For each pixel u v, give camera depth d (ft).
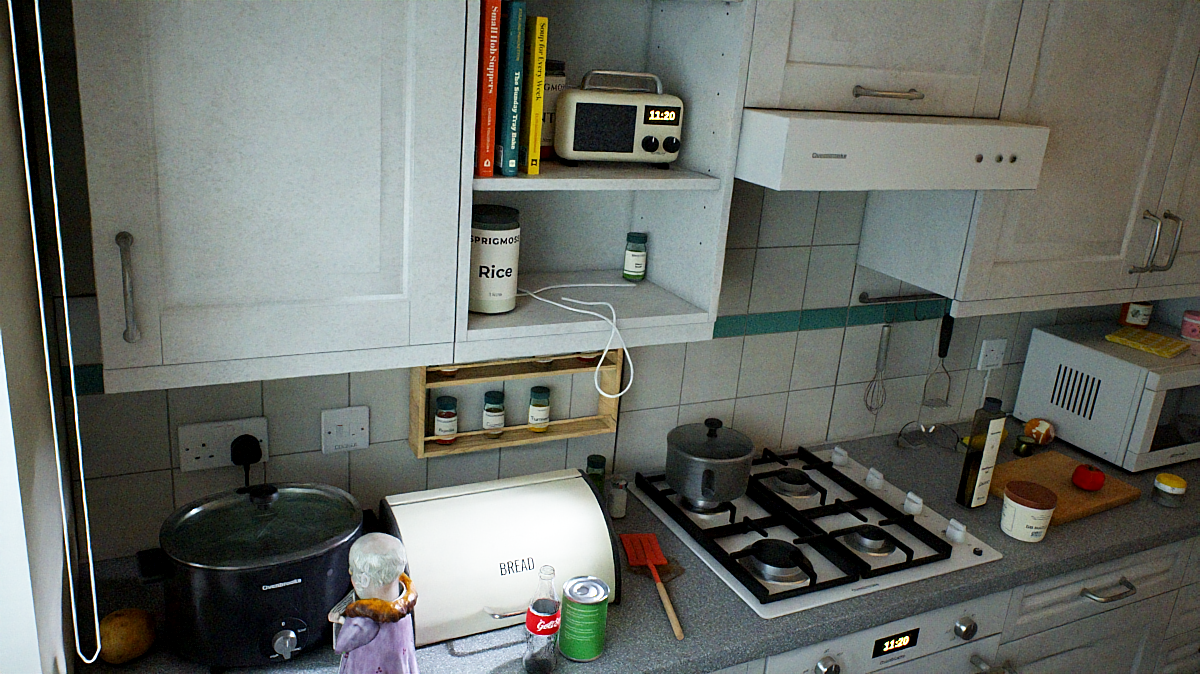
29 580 3.059
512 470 6.303
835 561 5.724
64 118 4.536
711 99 5.164
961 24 5.513
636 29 5.667
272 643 4.403
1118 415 7.457
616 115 5.072
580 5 5.461
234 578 4.257
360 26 4.014
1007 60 5.762
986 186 5.460
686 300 5.536
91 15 3.563
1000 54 5.720
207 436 5.274
